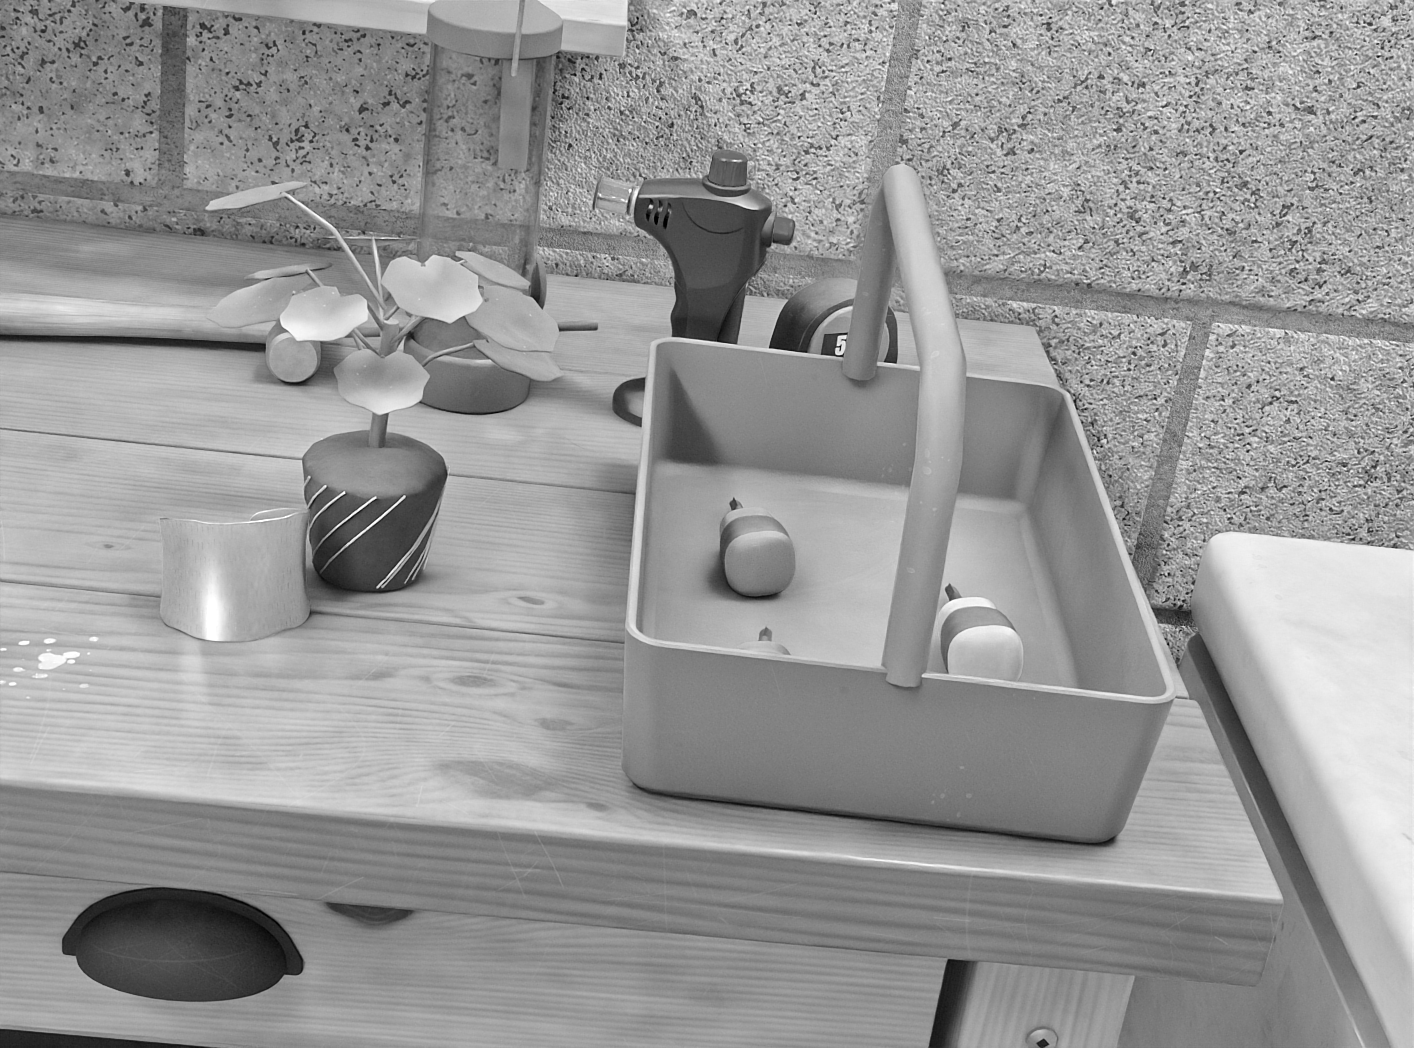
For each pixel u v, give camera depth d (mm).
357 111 1367
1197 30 1348
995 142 1378
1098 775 869
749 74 1359
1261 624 1159
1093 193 1394
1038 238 1407
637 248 1409
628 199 1169
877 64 1357
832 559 1081
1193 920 876
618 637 998
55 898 935
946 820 883
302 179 1386
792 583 1054
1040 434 1141
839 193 1393
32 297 1211
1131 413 1462
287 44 1348
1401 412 1463
